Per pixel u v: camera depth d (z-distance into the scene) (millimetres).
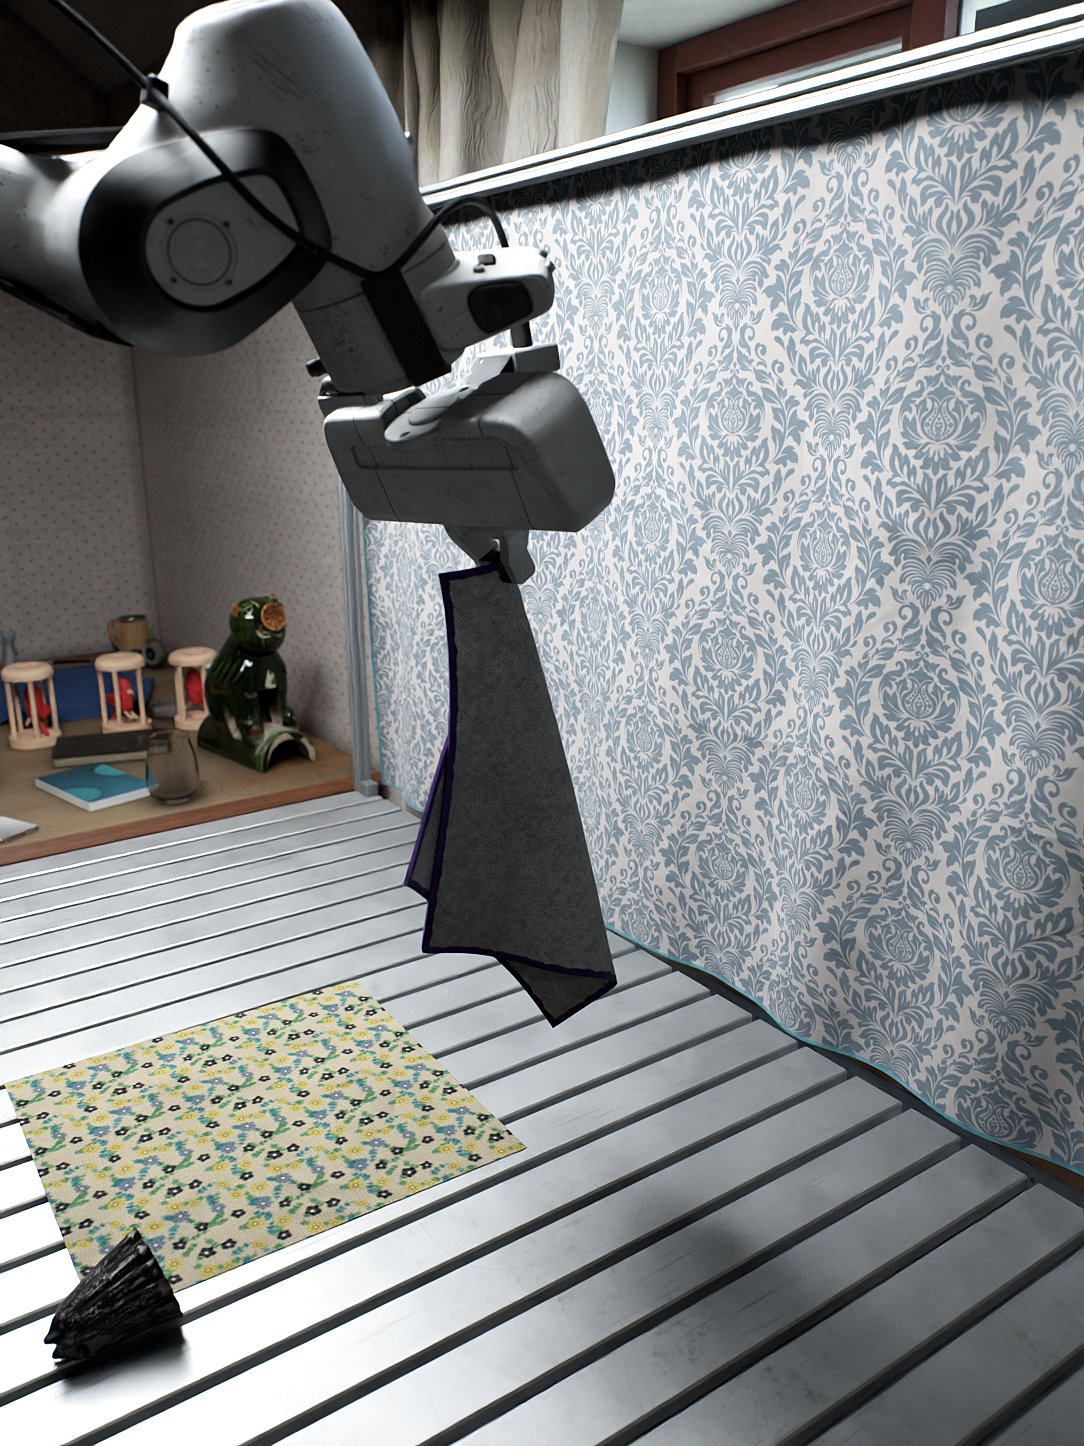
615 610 1155
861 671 908
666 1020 1057
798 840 995
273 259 537
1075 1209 812
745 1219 804
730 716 1048
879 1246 778
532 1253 774
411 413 664
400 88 1638
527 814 740
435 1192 833
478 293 592
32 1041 1032
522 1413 654
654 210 1025
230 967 1159
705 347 990
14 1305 733
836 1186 837
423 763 1553
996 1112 877
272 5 519
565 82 1262
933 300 805
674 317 1017
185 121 505
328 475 2253
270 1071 981
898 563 865
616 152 998
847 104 816
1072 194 725
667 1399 662
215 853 1452
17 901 1312
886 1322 715
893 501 859
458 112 1458
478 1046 1017
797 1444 644
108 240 512
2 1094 953
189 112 522
